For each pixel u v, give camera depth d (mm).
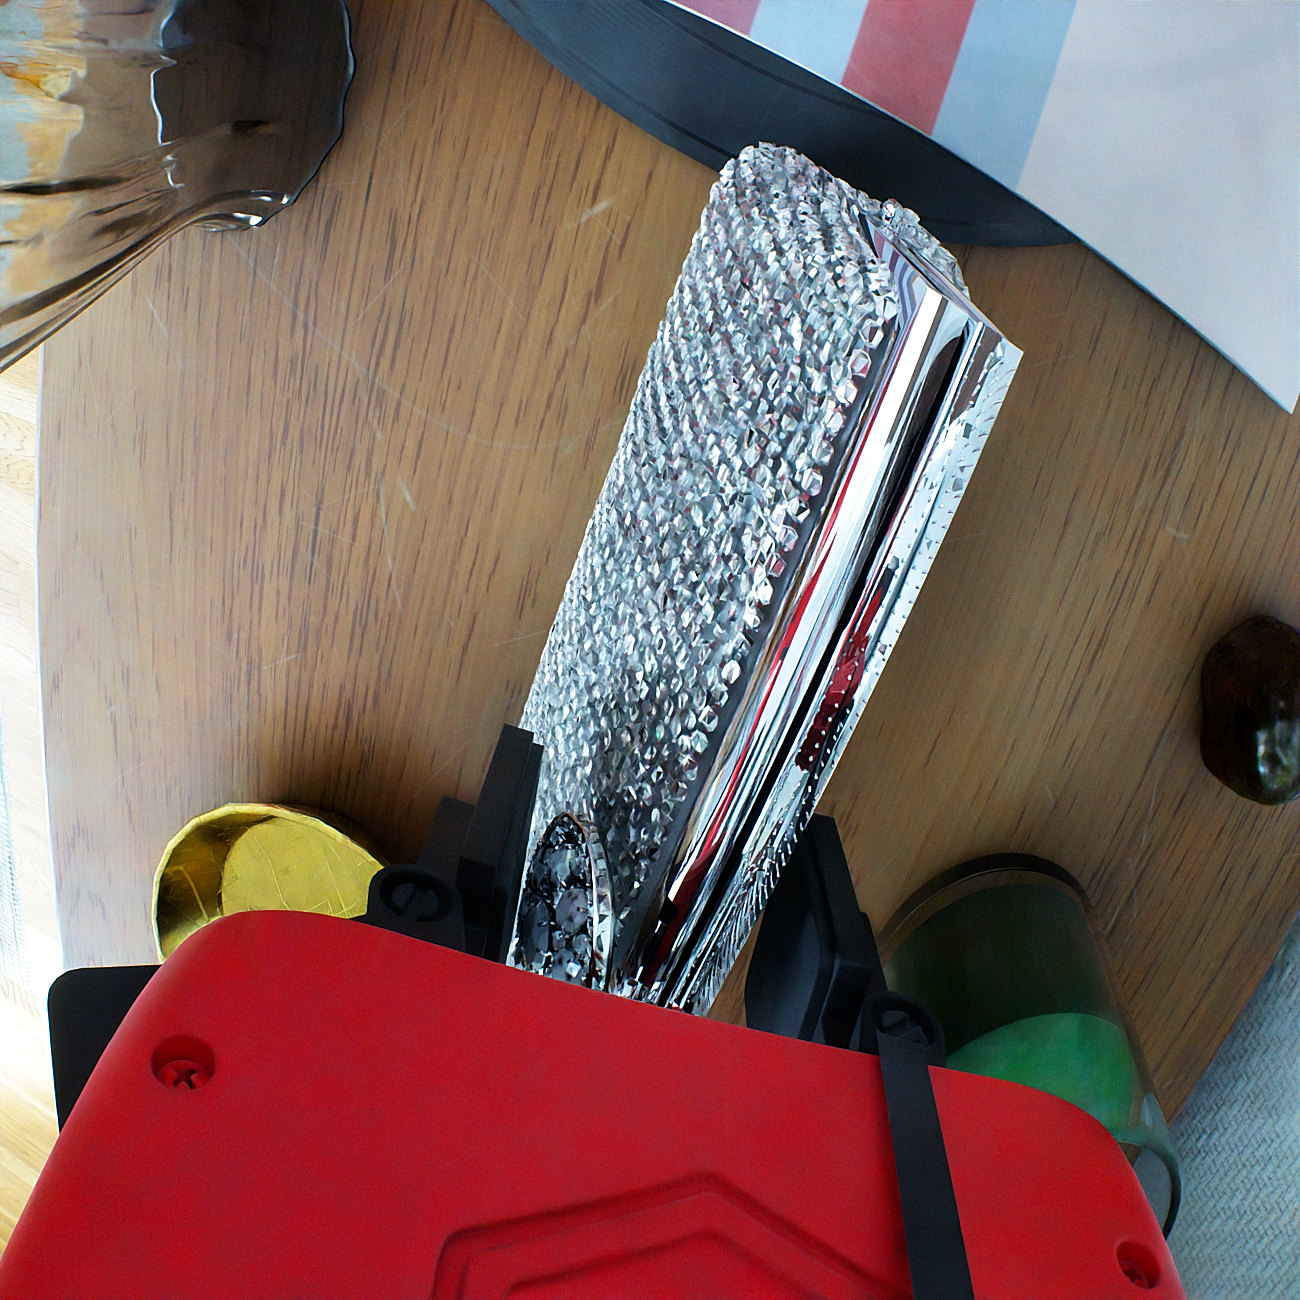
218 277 220
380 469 234
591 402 224
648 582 153
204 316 224
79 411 236
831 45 183
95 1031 87
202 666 260
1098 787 247
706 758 135
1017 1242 66
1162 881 256
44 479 244
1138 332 203
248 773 272
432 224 212
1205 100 174
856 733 248
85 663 265
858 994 122
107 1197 50
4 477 895
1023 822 253
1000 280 204
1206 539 218
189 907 277
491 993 80
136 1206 51
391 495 237
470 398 226
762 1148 71
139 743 273
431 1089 68
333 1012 72
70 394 234
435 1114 66
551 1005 80
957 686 240
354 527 241
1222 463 211
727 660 131
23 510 907
